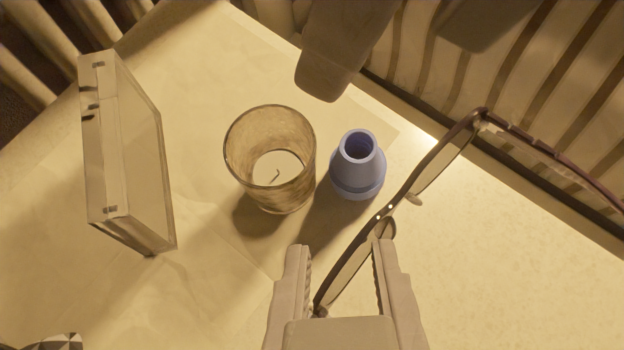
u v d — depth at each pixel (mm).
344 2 113
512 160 517
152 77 433
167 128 414
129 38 449
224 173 396
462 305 348
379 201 379
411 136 395
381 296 213
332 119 405
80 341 356
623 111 374
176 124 415
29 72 475
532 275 351
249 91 420
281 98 416
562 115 400
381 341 137
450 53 435
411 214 373
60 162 411
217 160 401
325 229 374
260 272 367
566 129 409
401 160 389
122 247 382
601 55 375
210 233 380
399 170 386
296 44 564
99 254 381
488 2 56
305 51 150
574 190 469
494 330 341
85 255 382
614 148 390
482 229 365
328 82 160
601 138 390
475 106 471
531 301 346
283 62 427
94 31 507
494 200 372
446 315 347
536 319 341
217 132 409
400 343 183
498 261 357
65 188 403
